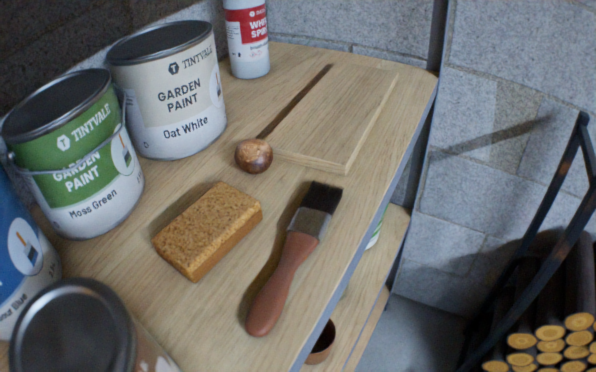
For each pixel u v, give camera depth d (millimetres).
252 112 580
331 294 337
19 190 408
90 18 431
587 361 680
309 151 468
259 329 298
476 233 963
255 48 629
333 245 380
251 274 356
